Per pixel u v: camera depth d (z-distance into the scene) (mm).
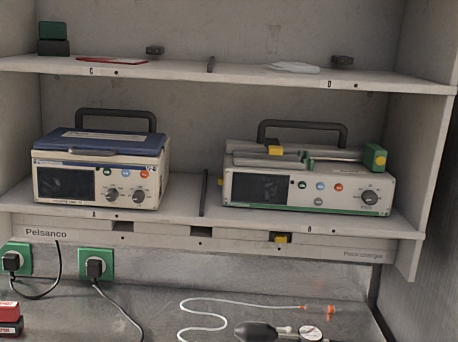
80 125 877
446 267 749
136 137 801
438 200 789
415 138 771
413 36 805
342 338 912
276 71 762
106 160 739
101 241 848
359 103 911
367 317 984
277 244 827
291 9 866
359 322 966
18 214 841
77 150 711
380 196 770
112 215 759
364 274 1019
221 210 785
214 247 837
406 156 802
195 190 875
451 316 724
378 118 918
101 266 1029
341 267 1017
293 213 787
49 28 832
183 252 1031
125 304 988
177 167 975
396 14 858
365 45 877
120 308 964
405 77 769
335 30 873
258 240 827
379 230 738
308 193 776
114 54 912
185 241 837
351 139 934
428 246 814
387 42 873
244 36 886
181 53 903
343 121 924
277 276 1034
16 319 866
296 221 755
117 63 758
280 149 763
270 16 872
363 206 777
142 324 925
